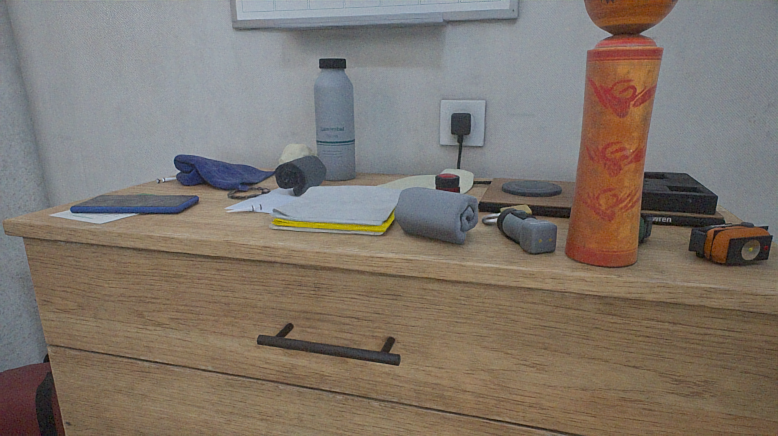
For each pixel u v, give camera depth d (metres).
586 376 0.511
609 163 0.463
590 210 0.481
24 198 1.200
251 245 0.566
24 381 0.970
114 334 0.680
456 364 0.548
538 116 0.888
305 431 0.634
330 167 0.893
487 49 0.881
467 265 0.501
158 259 0.624
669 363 0.484
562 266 0.489
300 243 0.562
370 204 0.678
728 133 0.816
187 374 0.663
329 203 0.684
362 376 0.587
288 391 0.624
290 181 0.769
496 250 0.535
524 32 0.857
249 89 1.028
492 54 0.881
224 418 0.666
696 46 0.796
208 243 0.581
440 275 0.512
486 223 0.625
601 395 0.512
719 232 0.483
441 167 0.961
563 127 0.881
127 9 1.055
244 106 1.041
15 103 1.165
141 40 1.066
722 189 0.840
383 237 0.581
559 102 0.872
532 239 0.514
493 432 0.559
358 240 0.571
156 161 1.140
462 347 0.541
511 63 0.876
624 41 0.438
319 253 0.544
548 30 0.847
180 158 0.870
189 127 1.091
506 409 0.546
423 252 0.530
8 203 1.165
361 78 0.957
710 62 0.797
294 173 0.770
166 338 0.656
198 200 0.750
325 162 0.894
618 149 0.458
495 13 0.851
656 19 0.432
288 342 0.551
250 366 0.630
